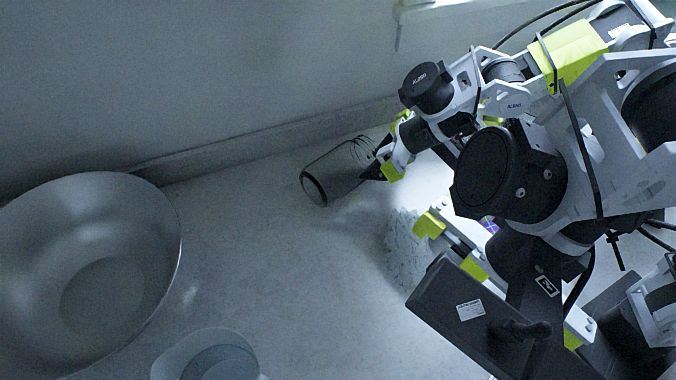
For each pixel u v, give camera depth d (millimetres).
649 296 458
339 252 628
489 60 541
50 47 467
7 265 537
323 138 765
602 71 227
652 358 489
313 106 715
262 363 525
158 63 540
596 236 264
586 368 189
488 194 234
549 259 261
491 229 654
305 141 752
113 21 475
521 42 798
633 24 448
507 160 224
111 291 577
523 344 192
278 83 646
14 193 602
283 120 713
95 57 499
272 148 732
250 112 670
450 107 521
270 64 613
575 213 221
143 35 503
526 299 213
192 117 631
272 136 709
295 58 622
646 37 433
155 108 592
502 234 307
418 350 539
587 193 221
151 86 562
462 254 343
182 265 608
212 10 514
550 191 232
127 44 503
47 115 531
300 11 564
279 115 700
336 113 734
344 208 679
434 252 631
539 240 276
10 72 469
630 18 454
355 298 583
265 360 527
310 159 744
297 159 744
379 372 521
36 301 551
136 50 514
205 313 564
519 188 226
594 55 460
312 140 757
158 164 655
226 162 713
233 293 583
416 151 605
